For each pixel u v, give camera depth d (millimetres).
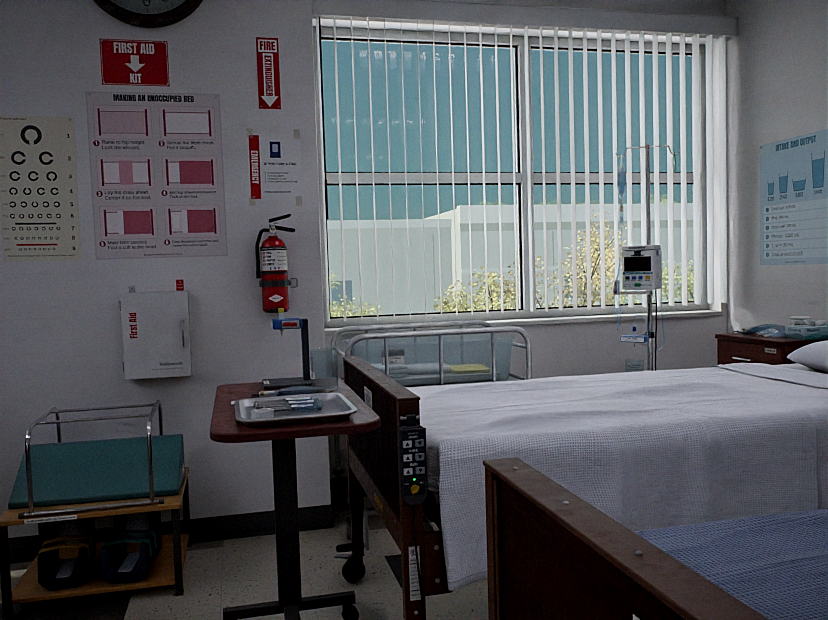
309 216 3149
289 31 3092
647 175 3429
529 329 3840
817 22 3397
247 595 2572
